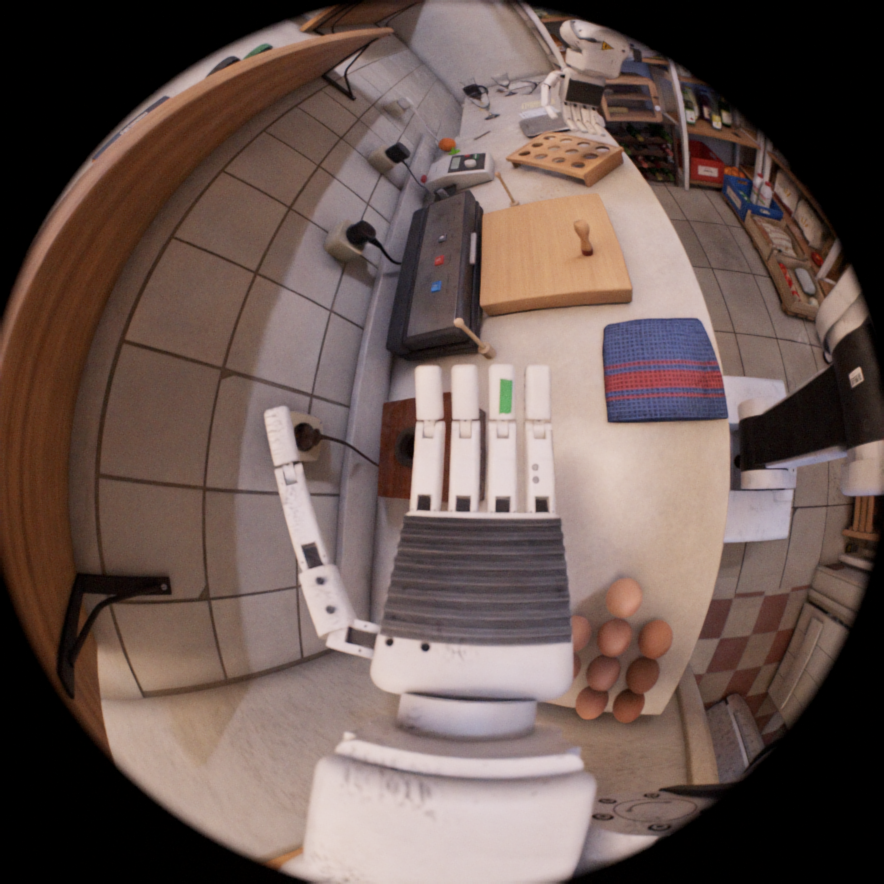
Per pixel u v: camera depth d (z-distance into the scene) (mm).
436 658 85
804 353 456
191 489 260
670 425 281
